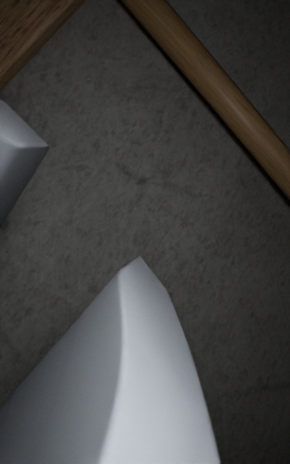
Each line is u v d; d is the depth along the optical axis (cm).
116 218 22.3
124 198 22.5
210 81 19.6
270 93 25.9
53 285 21.1
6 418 5.2
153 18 19.1
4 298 20.3
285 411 25.9
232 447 24.5
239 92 19.8
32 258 20.8
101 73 22.2
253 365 25.1
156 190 23.1
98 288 21.9
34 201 20.9
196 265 23.9
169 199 23.4
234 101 19.7
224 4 24.9
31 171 7.2
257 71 25.6
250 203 25.2
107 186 22.2
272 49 26.0
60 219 21.3
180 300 23.5
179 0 23.9
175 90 23.7
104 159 22.1
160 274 23.1
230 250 24.7
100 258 22.0
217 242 24.4
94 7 22.1
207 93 20.1
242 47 25.3
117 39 22.5
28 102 20.8
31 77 20.9
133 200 22.7
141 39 23.0
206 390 24.0
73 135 21.6
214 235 24.3
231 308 24.6
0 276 20.2
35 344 20.7
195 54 19.3
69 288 21.4
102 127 22.1
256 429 25.1
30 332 20.7
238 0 25.2
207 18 24.5
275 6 26.2
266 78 25.8
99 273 21.9
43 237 21.0
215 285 24.3
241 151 25.1
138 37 22.9
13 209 20.5
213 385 24.1
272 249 25.7
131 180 22.6
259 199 25.5
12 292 20.4
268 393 25.5
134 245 22.6
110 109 22.3
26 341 20.6
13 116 6.3
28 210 20.7
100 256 22.0
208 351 24.1
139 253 22.7
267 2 26.0
